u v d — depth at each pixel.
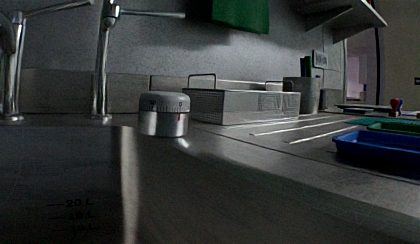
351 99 1.849
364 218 0.073
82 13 0.428
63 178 0.280
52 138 0.274
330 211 0.084
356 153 0.170
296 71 0.774
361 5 0.607
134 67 0.487
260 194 0.121
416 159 0.122
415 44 1.225
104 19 0.347
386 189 0.099
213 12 0.479
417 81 1.222
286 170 0.150
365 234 0.065
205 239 0.160
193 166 0.185
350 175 0.129
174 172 0.212
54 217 0.270
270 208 0.113
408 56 1.280
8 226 0.237
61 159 0.279
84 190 0.293
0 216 0.233
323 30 0.884
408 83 1.284
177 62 0.536
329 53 0.915
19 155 0.253
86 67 0.438
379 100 1.516
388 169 0.130
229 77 0.614
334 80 0.944
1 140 0.242
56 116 0.368
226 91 0.362
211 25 0.581
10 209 0.241
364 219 0.072
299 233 0.093
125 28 0.473
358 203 0.087
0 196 0.236
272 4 0.706
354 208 0.083
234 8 0.507
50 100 0.391
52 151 0.274
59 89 0.399
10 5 0.359
